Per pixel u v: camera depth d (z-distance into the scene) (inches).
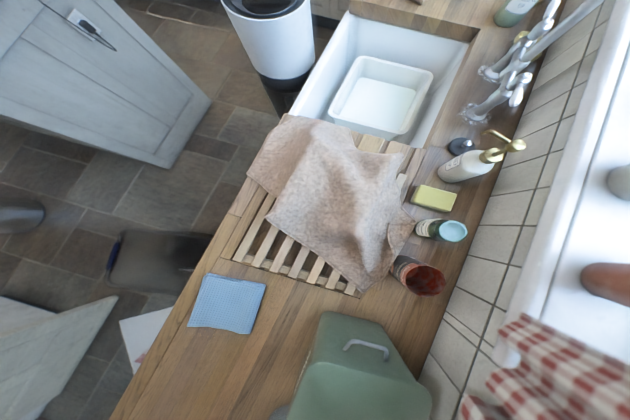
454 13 20.60
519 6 18.33
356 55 27.73
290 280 16.89
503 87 15.35
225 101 58.33
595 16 15.91
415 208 17.73
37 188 54.74
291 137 18.34
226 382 15.80
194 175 55.17
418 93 27.03
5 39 24.97
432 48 23.88
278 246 17.29
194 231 53.01
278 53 21.79
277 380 15.81
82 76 32.54
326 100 28.01
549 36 13.26
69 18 28.47
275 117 57.59
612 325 10.14
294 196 13.05
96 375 48.15
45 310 47.93
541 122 16.04
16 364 36.21
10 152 56.22
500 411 8.60
